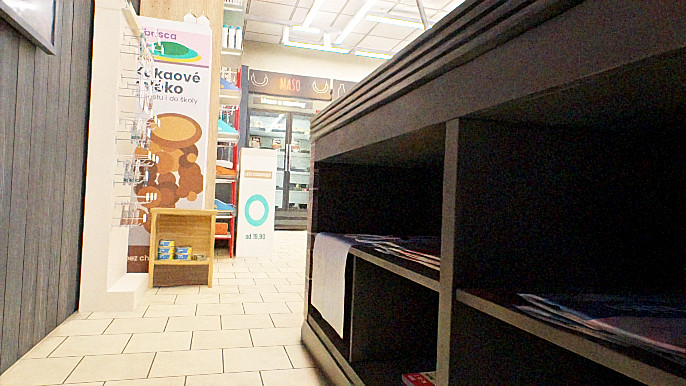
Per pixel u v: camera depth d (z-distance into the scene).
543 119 0.681
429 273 0.826
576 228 0.754
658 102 0.548
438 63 0.719
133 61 2.314
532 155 0.731
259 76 6.755
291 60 7.635
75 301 1.922
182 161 2.673
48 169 1.534
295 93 6.904
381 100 0.972
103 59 1.959
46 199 1.530
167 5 3.069
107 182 1.961
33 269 1.448
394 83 0.908
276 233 6.360
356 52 7.348
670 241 0.809
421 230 1.791
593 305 0.527
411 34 6.875
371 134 1.069
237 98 3.415
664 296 0.617
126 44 2.125
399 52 0.878
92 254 1.945
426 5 5.834
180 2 3.092
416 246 1.123
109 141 1.964
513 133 0.721
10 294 1.293
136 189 2.604
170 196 2.654
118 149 2.056
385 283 1.206
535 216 0.732
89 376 1.285
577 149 0.755
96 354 1.455
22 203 1.340
